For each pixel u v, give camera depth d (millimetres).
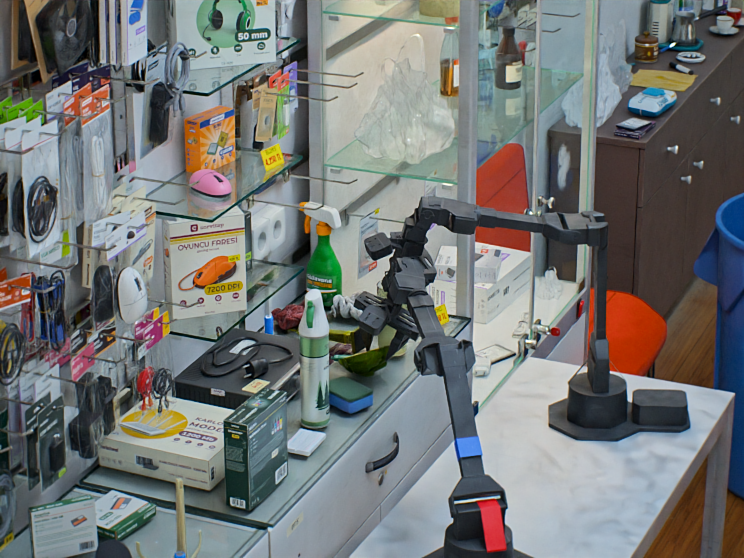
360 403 3923
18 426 3444
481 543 3534
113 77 3639
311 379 3819
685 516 5524
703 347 6590
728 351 5533
